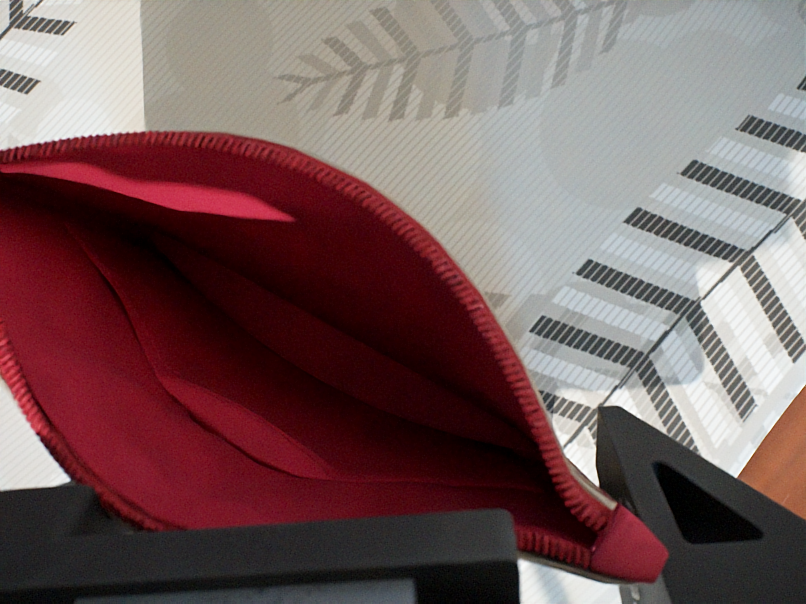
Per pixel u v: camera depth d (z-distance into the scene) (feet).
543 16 0.658
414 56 0.662
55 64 0.684
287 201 0.413
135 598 0.257
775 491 0.613
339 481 0.423
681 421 0.611
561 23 0.656
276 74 0.670
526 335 0.632
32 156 0.353
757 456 0.616
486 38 0.659
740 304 0.618
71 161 0.371
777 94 0.635
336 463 0.442
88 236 0.490
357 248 0.429
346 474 0.429
